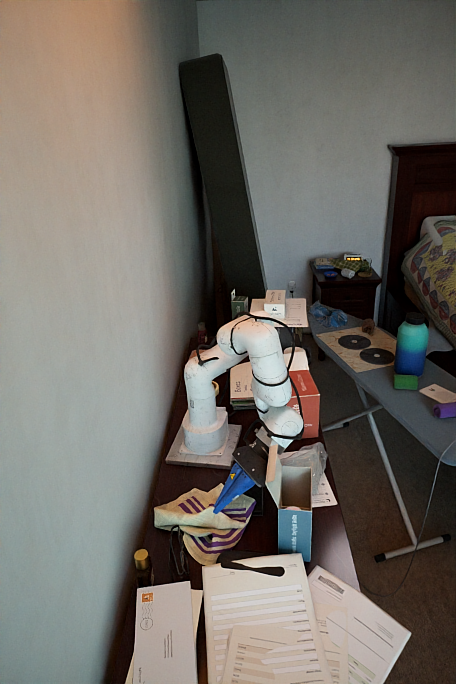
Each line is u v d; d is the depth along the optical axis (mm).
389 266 3723
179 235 2040
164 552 1098
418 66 3280
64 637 710
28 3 657
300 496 1152
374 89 3349
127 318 1133
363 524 2250
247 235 2454
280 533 1031
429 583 1960
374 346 2203
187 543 1105
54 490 692
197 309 2648
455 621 1813
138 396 1218
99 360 915
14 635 566
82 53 873
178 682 796
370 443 2779
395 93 3356
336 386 3355
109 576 934
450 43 3217
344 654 871
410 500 2369
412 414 1716
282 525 1020
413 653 1716
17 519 582
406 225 3592
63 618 709
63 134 769
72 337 780
